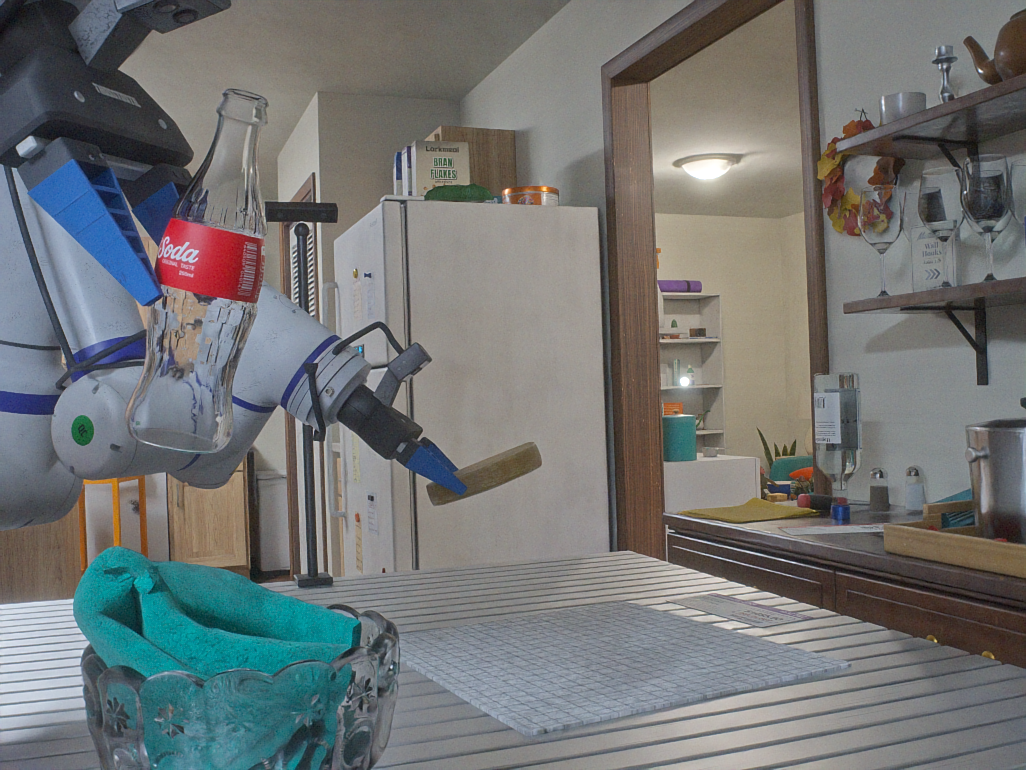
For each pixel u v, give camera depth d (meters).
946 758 0.833
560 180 3.565
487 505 3.047
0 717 1.018
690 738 0.911
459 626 1.360
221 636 0.477
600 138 3.258
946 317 1.898
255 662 0.476
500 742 0.910
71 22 0.487
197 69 3.999
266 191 6.419
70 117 0.443
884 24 2.022
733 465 3.344
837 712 0.966
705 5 2.620
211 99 4.410
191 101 4.425
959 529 1.508
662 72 3.132
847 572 1.538
